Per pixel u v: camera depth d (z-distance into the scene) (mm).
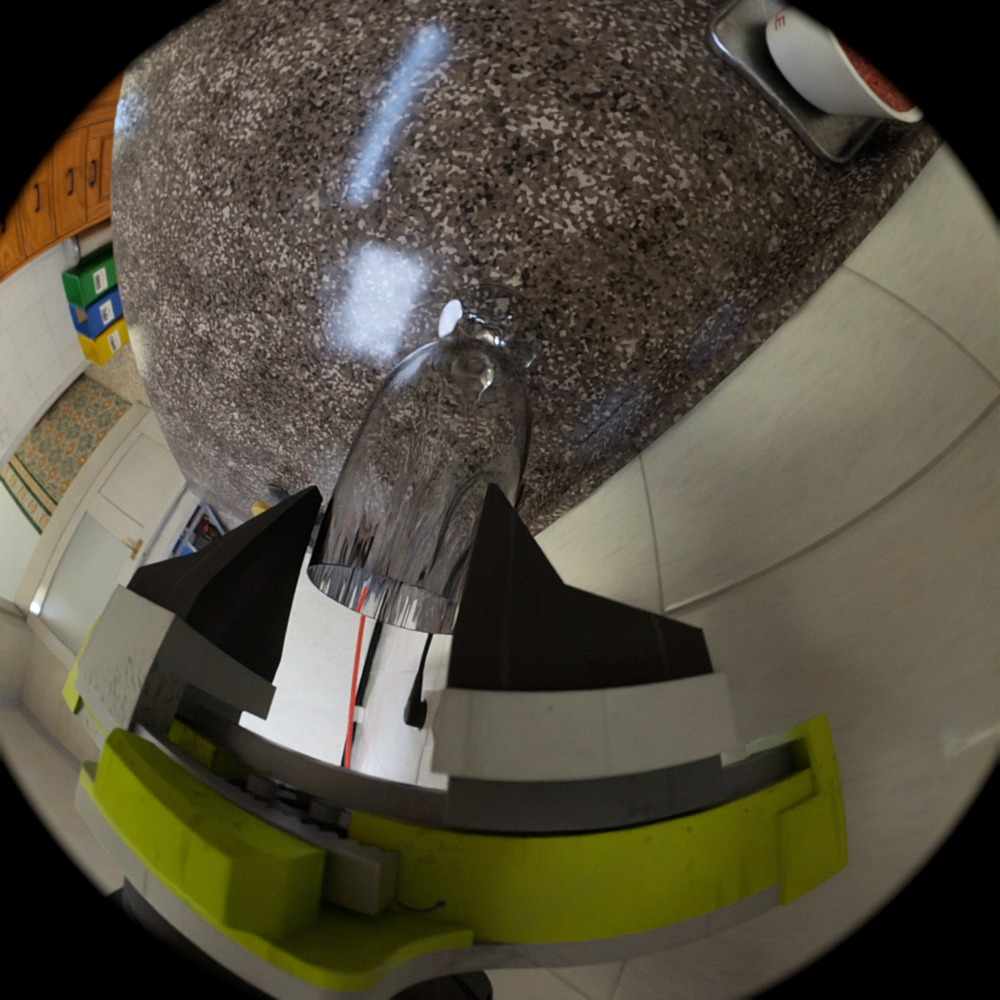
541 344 207
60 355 483
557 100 80
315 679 1093
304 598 1255
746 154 74
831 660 63
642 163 101
